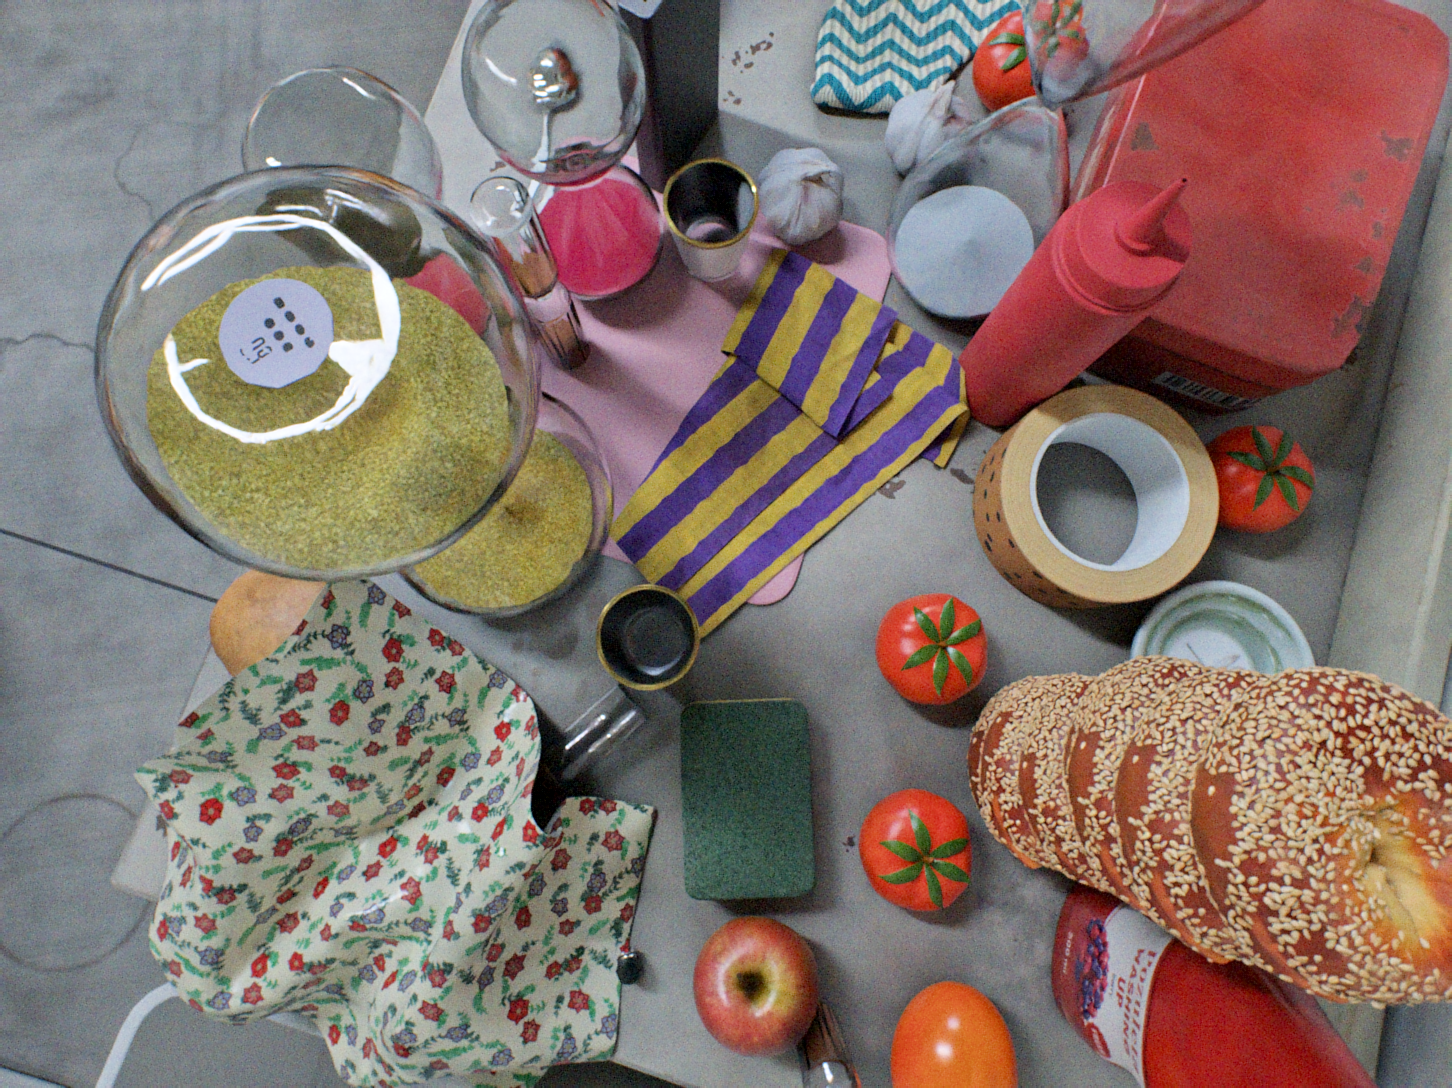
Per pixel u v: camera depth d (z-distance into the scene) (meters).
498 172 0.516
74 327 1.441
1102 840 0.310
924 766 0.466
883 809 0.431
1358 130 0.436
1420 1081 0.390
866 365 0.487
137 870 0.457
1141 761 0.283
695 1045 0.445
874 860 0.423
